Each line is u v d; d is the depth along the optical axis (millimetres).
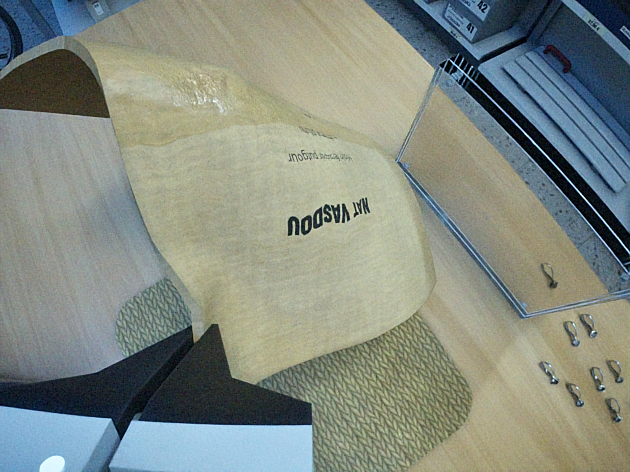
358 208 166
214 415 72
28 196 314
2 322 276
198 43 373
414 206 254
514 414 260
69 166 324
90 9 1123
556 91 1300
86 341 274
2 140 335
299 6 393
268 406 74
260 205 126
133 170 98
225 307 138
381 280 185
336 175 154
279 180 127
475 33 1362
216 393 79
